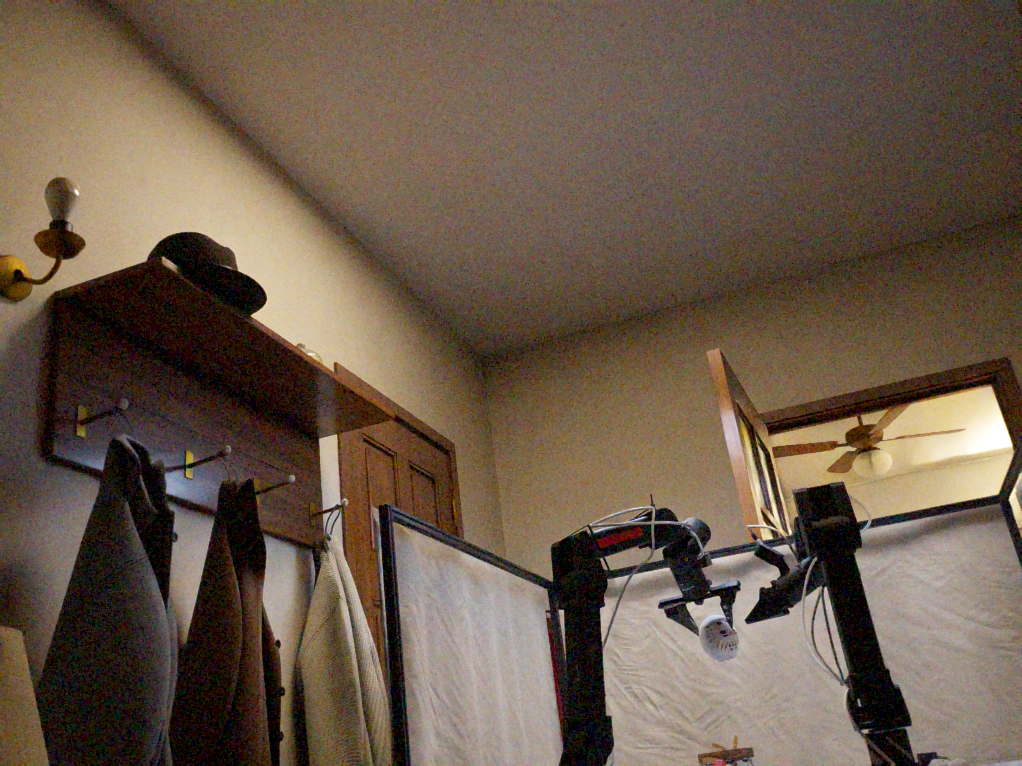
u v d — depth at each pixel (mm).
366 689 2181
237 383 2171
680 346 3818
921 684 2339
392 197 2963
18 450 1596
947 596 2367
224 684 1691
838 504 1604
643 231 3324
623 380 3855
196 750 1646
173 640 1661
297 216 2780
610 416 3823
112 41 2130
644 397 3800
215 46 2310
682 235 3380
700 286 3751
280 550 2268
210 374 2112
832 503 1667
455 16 2314
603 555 1733
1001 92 2845
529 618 2536
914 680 2348
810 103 2785
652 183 3062
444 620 2039
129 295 1770
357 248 3135
